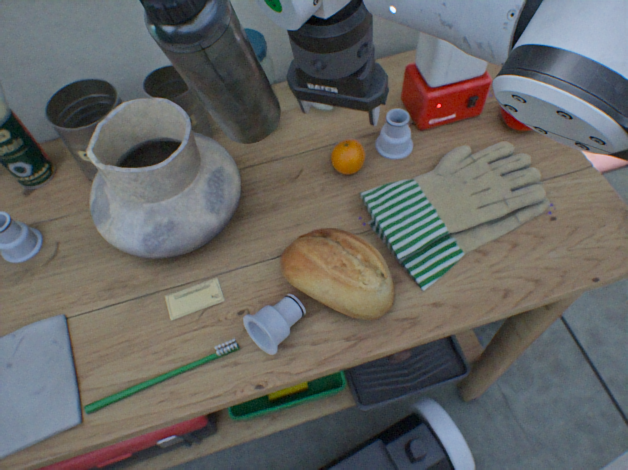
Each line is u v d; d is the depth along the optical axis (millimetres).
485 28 304
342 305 564
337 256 566
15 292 653
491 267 638
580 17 232
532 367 1395
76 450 545
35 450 546
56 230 703
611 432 1295
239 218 698
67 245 689
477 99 733
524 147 742
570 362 1397
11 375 587
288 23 421
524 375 1384
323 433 1329
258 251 668
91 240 691
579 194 691
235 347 585
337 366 581
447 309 610
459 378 1129
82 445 547
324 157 751
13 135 669
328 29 454
